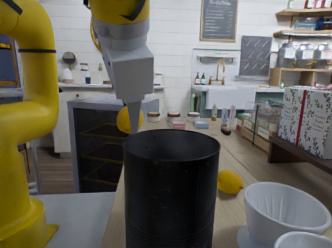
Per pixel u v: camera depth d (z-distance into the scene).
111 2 0.237
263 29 2.827
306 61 2.689
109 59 0.275
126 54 0.279
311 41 2.918
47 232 0.447
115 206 0.430
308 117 0.523
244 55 2.843
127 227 0.216
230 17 2.744
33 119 0.392
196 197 0.184
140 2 0.245
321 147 0.481
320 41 2.929
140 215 0.192
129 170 0.194
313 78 2.755
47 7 2.549
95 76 2.666
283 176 0.572
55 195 0.590
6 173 0.350
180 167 0.173
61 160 2.497
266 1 2.750
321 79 3.027
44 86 0.426
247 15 2.770
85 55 2.709
